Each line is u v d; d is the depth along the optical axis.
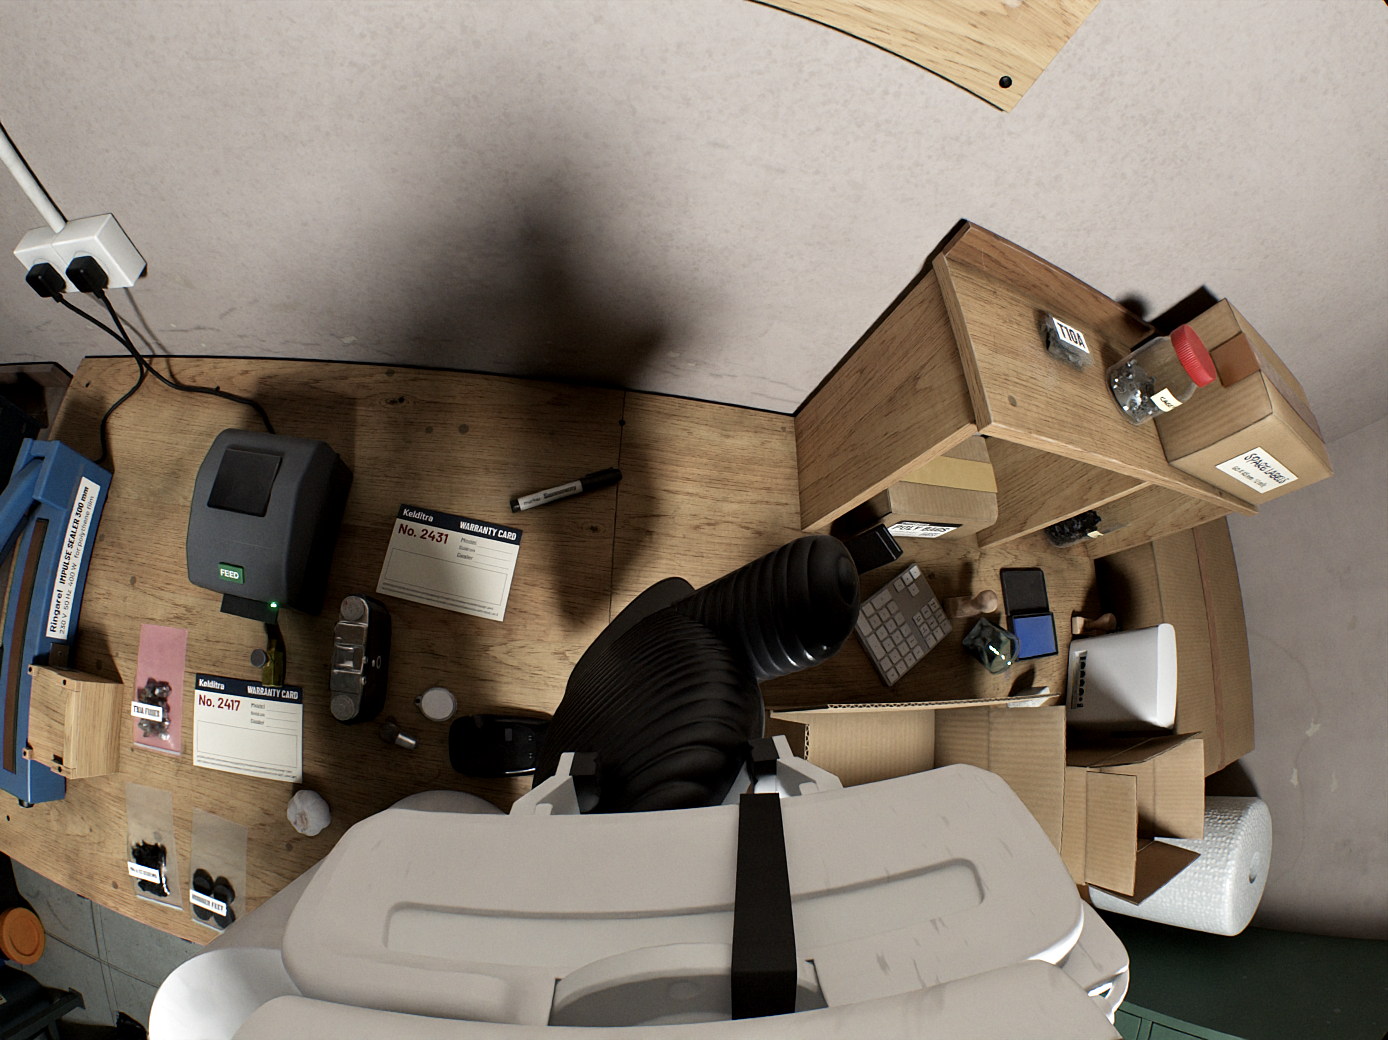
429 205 0.389
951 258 0.414
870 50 0.257
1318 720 0.584
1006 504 0.716
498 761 0.499
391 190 0.366
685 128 0.333
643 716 0.196
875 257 0.453
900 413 0.489
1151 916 0.670
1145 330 0.453
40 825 0.282
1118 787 0.499
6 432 0.391
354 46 0.232
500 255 0.459
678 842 0.121
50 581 0.339
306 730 0.461
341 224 0.392
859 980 0.074
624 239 0.447
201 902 0.336
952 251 0.406
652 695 0.207
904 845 0.109
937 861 0.102
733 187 0.387
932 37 0.232
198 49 0.185
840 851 0.111
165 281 0.400
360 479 0.561
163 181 0.281
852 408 0.583
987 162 0.328
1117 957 0.068
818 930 0.091
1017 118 0.283
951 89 0.274
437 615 0.542
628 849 0.119
